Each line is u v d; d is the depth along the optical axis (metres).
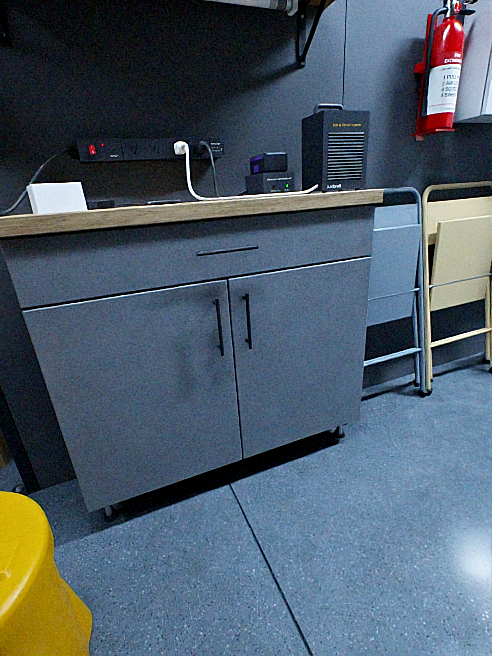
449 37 1.104
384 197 1.340
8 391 1.050
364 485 1.122
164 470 1.019
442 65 1.135
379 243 1.301
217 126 1.030
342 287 1.048
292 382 1.096
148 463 0.990
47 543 0.580
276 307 0.981
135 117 0.944
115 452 0.937
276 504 1.076
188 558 0.933
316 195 0.901
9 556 0.537
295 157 1.152
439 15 1.181
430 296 1.501
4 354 1.013
